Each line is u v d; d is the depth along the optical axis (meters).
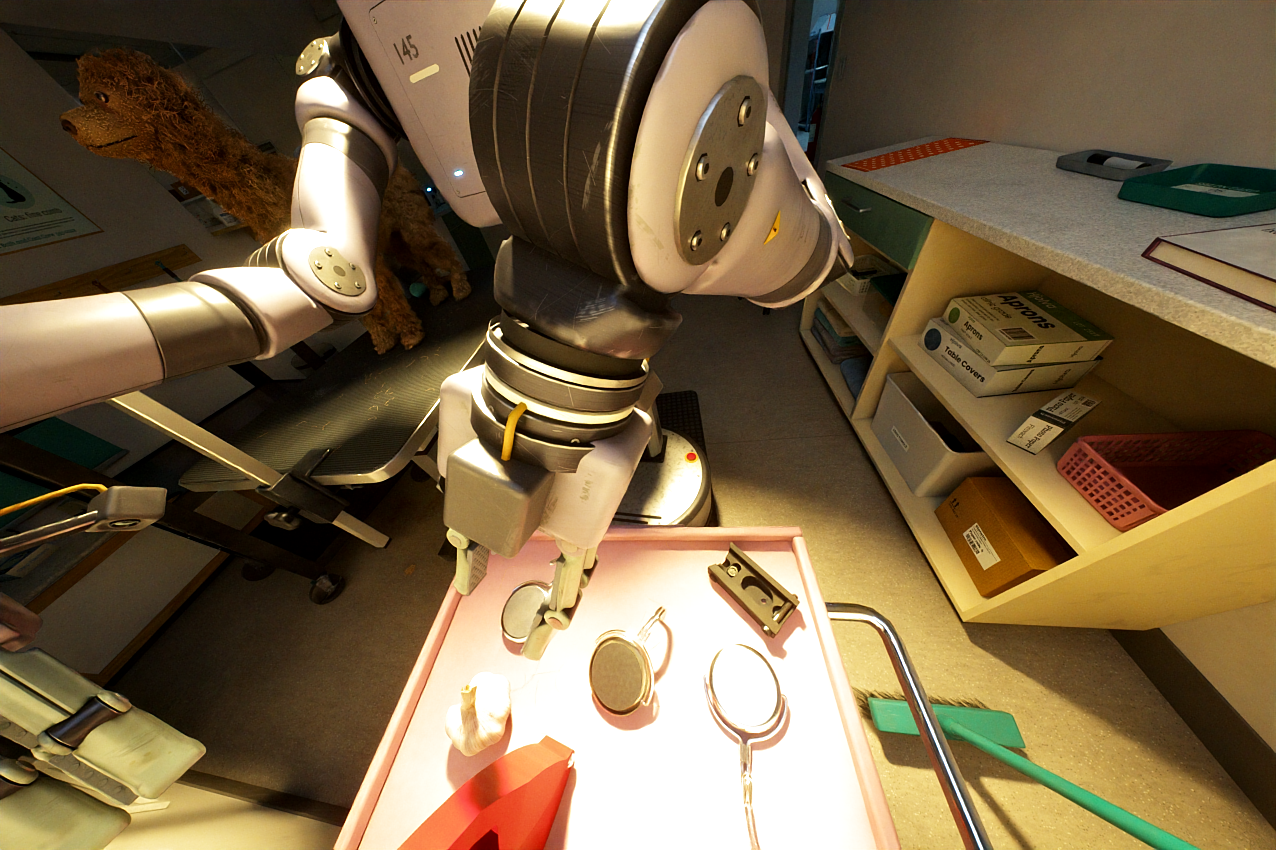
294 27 2.611
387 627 1.223
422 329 0.979
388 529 1.571
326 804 0.890
